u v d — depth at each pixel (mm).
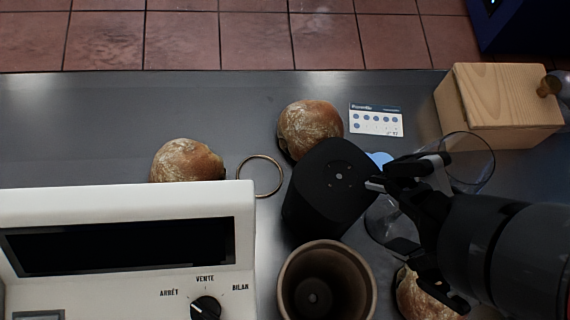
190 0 1841
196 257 427
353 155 496
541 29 1722
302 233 567
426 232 337
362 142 664
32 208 370
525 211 257
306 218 514
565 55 1976
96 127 623
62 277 424
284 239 592
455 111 644
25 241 382
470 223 284
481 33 1843
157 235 399
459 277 288
